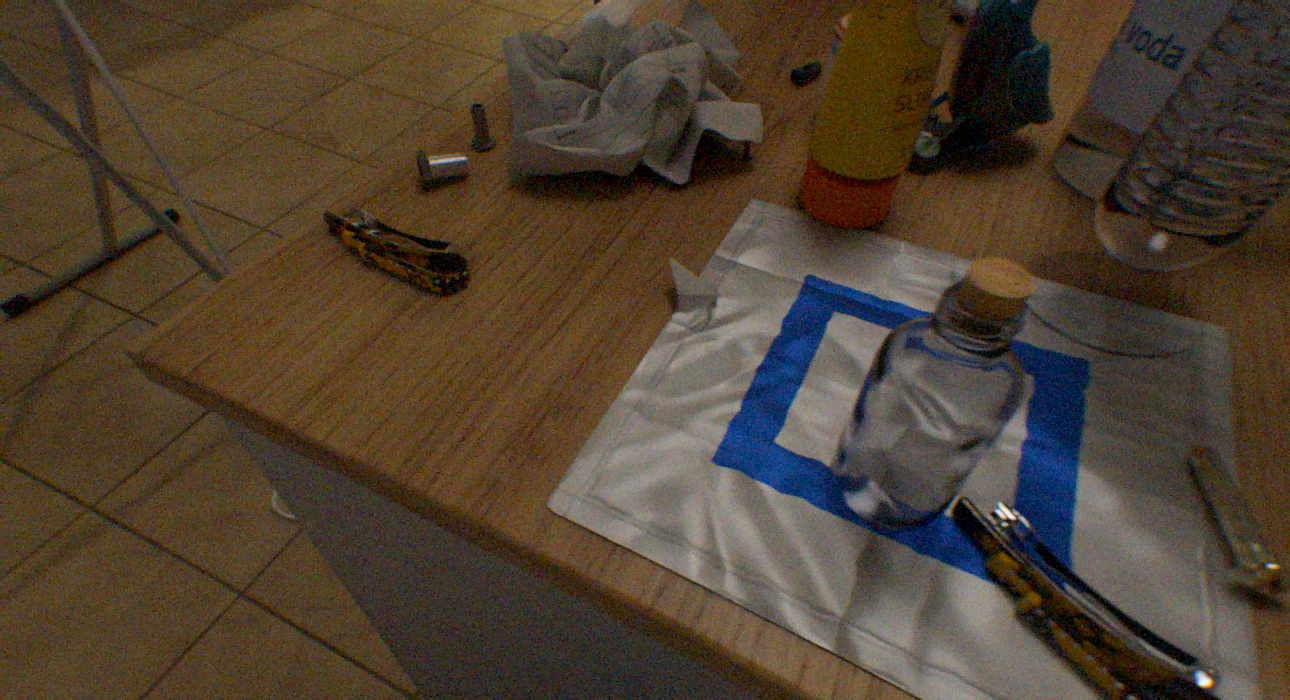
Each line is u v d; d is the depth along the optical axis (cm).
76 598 109.8
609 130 36.7
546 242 34.2
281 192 179.4
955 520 24.1
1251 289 31.9
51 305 151.5
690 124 37.5
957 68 36.5
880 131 30.7
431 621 42.7
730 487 24.9
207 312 30.8
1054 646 21.4
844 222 34.5
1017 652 21.3
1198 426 26.9
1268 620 22.3
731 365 28.7
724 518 24.1
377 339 29.8
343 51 231.3
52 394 135.7
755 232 34.6
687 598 22.3
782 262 33.1
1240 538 23.0
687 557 23.1
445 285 31.3
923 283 32.1
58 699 100.7
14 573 112.6
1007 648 21.4
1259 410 27.5
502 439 26.3
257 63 224.4
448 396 27.7
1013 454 25.9
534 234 34.6
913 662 21.0
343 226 33.5
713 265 32.9
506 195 36.7
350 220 35.2
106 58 223.4
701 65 36.7
